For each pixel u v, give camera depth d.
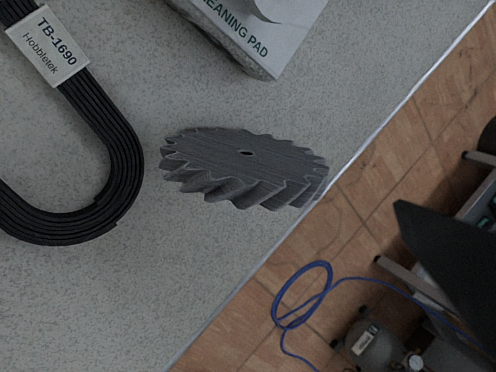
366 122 0.219
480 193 1.548
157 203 0.172
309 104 0.195
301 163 0.148
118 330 0.182
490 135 1.699
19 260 0.151
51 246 0.150
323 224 1.419
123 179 0.155
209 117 0.171
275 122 0.189
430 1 0.214
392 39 0.209
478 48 1.538
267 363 1.508
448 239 0.050
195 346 1.300
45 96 0.138
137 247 0.174
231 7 0.143
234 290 0.211
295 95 0.190
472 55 1.533
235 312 1.341
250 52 0.152
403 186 1.578
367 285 1.669
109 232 0.165
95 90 0.140
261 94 0.180
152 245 0.177
